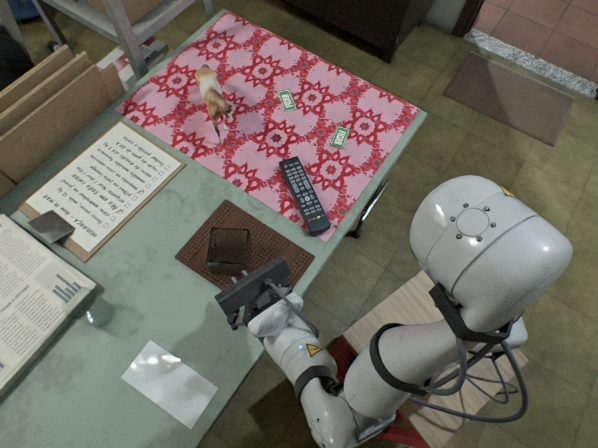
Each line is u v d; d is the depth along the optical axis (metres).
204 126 1.021
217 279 0.850
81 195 0.920
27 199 0.912
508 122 2.072
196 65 1.109
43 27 2.233
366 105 1.071
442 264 0.312
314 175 0.971
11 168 0.890
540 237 0.278
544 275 0.274
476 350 0.674
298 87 1.089
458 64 2.240
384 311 0.972
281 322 0.596
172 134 1.007
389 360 0.396
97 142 0.984
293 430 1.434
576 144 2.033
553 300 1.678
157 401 0.748
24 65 1.776
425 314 0.972
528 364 1.564
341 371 1.383
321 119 1.045
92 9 1.073
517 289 0.276
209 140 1.004
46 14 1.201
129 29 1.001
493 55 2.281
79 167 0.952
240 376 0.773
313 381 0.526
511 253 0.277
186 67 1.104
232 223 0.907
